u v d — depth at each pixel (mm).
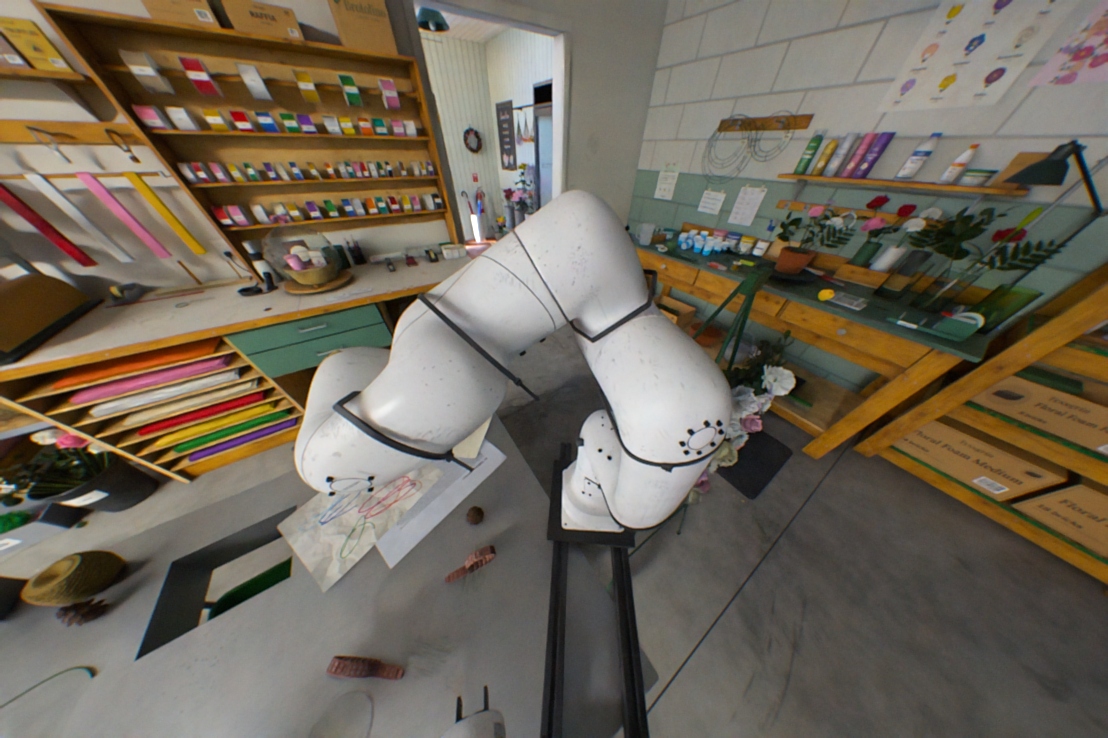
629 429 174
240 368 1412
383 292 1458
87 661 400
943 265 1415
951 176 1234
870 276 1533
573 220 153
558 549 494
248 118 1220
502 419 1889
